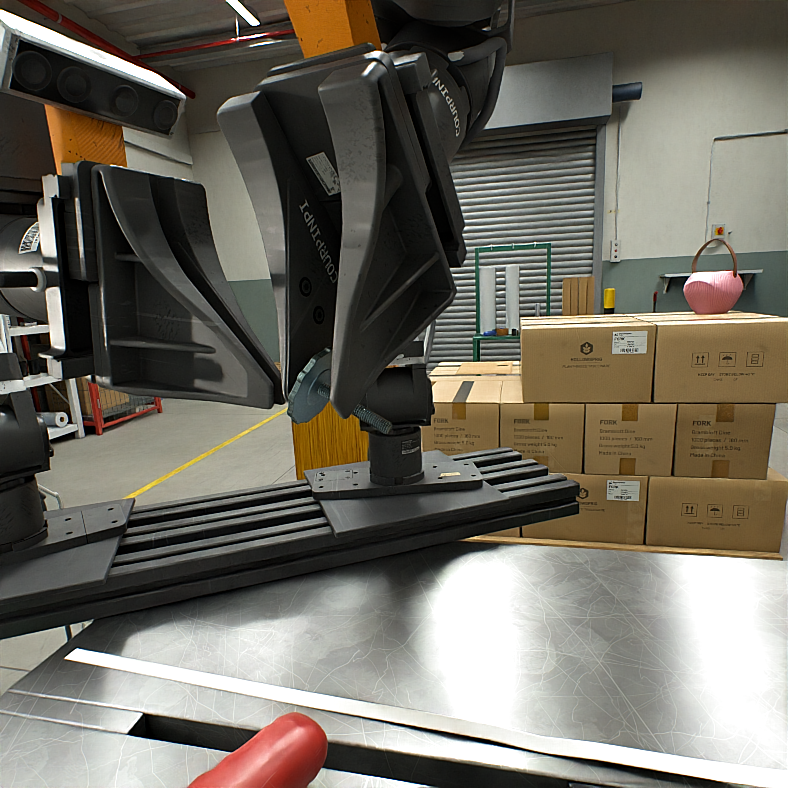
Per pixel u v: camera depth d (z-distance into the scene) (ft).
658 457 5.500
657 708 1.127
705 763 0.976
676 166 17.023
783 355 5.042
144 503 8.812
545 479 2.096
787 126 16.154
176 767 1.042
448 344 19.695
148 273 0.795
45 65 0.712
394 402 1.841
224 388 0.789
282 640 1.407
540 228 18.239
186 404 16.775
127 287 0.796
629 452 5.553
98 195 0.730
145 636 1.451
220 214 20.784
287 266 0.702
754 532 5.448
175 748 1.086
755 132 16.365
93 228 0.750
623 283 18.097
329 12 0.627
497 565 1.727
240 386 0.778
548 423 5.672
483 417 5.814
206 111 20.037
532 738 1.064
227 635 1.438
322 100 0.581
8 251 0.845
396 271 0.736
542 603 1.513
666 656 1.279
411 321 0.768
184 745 1.093
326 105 0.583
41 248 0.758
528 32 17.144
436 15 0.732
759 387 5.151
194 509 1.976
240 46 17.007
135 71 0.851
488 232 18.636
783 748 1.019
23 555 1.593
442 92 0.754
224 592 1.647
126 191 0.738
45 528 1.672
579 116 16.296
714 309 6.124
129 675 1.303
